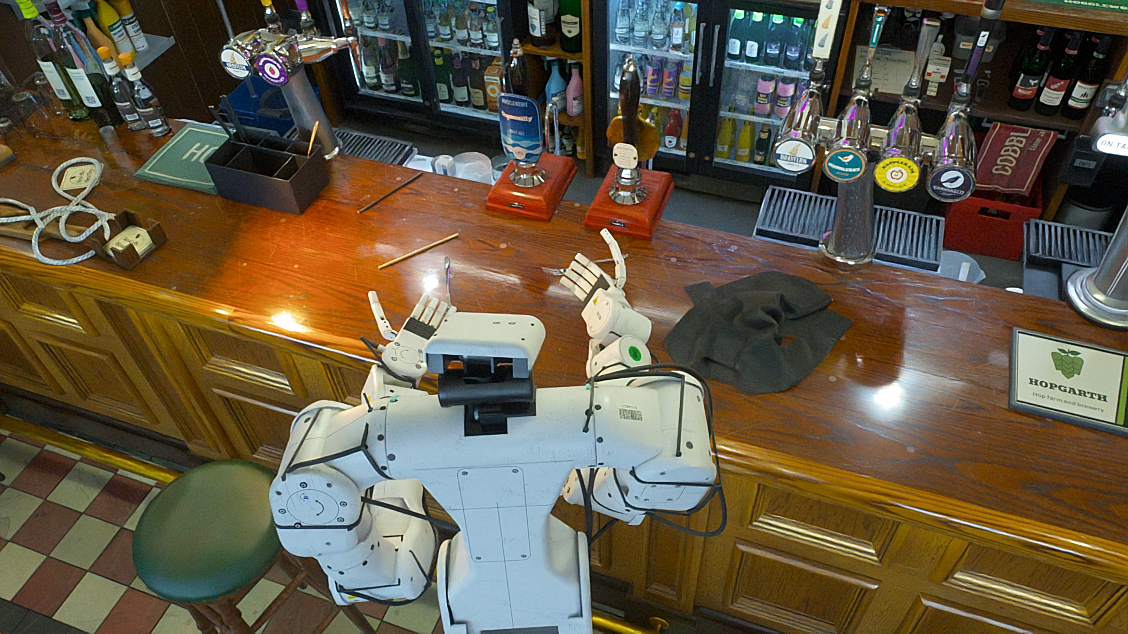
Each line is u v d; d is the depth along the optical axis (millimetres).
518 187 2006
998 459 1524
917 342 1714
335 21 3658
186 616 2447
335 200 2083
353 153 2261
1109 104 1649
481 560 1147
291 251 1964
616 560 2240
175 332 2174
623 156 1870
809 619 2113
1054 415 1570
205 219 2052
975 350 1695
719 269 1875
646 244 1938
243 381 2241
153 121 2247
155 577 1731
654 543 2037
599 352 1580
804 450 1551
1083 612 1687
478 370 988
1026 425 1571
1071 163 2837
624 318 1551
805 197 2125
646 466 1027
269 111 3713
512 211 2014
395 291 1864
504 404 1019
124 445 2848
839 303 1794
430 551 1315
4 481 2780
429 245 1952
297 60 1960
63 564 2571
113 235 2024
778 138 1668
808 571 1904
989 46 3076
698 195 3633
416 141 3967
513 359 944
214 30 3705
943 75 3036
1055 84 2809
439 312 1703
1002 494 1477
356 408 1066
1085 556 1405
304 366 2069
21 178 2188
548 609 1235
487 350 938
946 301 1787
